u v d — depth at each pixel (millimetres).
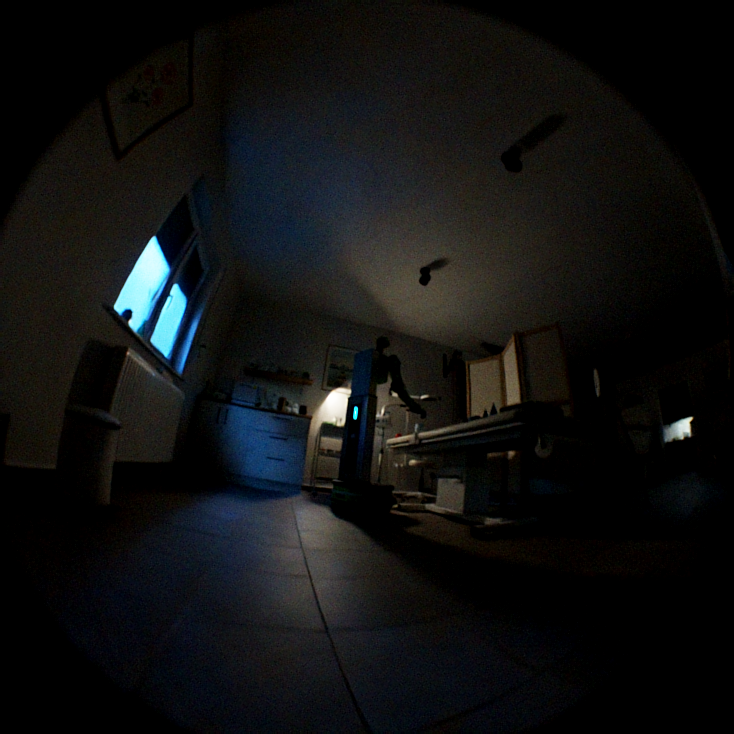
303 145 1490
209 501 1437
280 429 2791
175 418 1815
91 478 580
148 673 136
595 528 1057
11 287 315
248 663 246
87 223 593
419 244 2423
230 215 2152
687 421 3641
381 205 2028
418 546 1115
